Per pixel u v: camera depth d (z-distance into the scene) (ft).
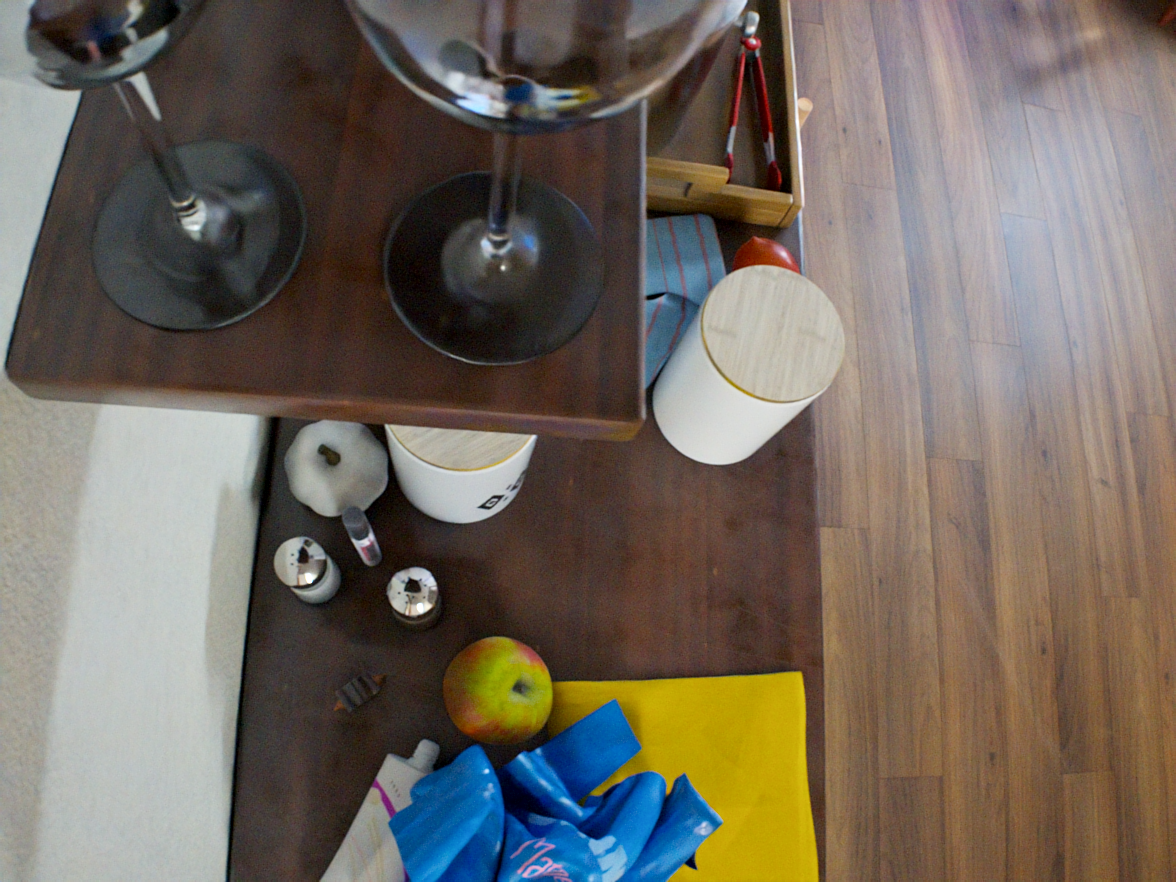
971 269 6.124
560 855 1.676
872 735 5.027
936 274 6.056
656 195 2.487
